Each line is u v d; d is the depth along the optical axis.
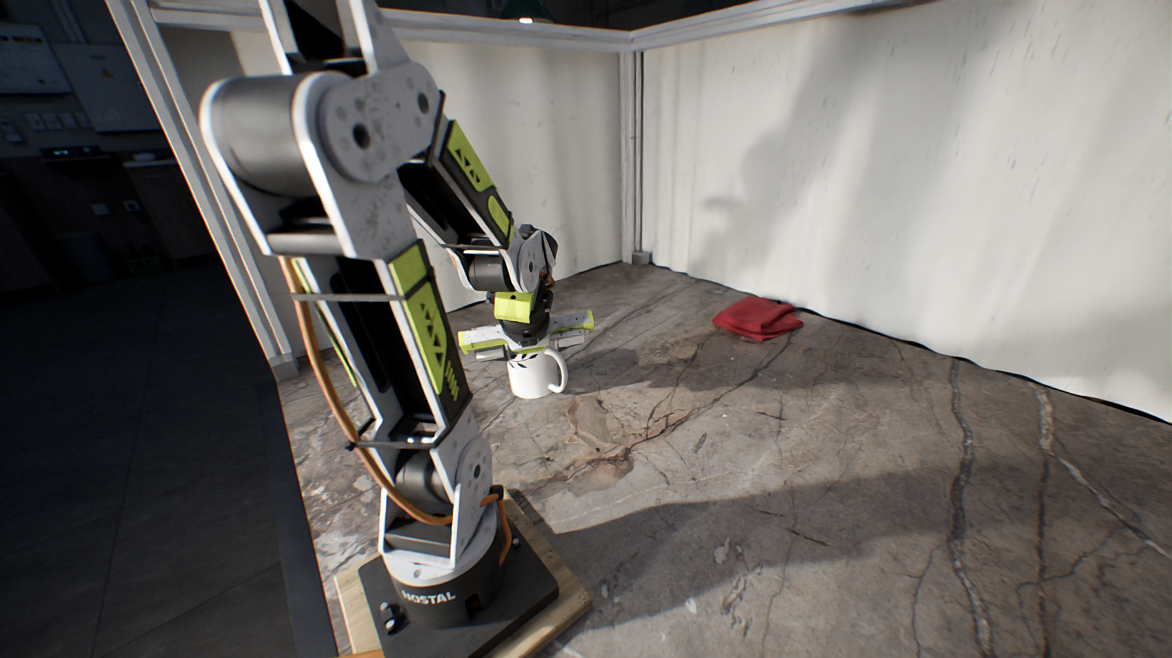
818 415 0.635
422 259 0.272
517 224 1.077
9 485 1.567
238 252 0.718
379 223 0.237
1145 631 0.365
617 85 1.123
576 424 0.639
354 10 0.217
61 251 3.496
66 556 1.292
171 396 2.051
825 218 0.876
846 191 0.822
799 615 0.387
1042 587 0.401
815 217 0.884
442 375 0.299
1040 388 0.671
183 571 1.232
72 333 2.756
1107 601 0.388
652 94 1.109
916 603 0.393
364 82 0.214
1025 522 0.462
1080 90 0.565
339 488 0.545
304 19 0.234
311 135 0.192
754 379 0.725
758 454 0.568
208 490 1.505
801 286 0.953
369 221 0.230
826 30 0.769
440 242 0.398
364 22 0.218
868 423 0.614
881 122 0.744
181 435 1.784
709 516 0.485
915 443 0.575
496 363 0.807
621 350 0.832
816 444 0.581
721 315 0.904
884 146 0.753
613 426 0.631
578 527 0.479
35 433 1.837
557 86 1.018
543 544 0.446
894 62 0.705
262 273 0.781
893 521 0.470
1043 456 0.545
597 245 1.269
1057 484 0.505
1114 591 0.395
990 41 0.613
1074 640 0.361
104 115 3.560
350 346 0.291
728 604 0.399
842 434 0.596
